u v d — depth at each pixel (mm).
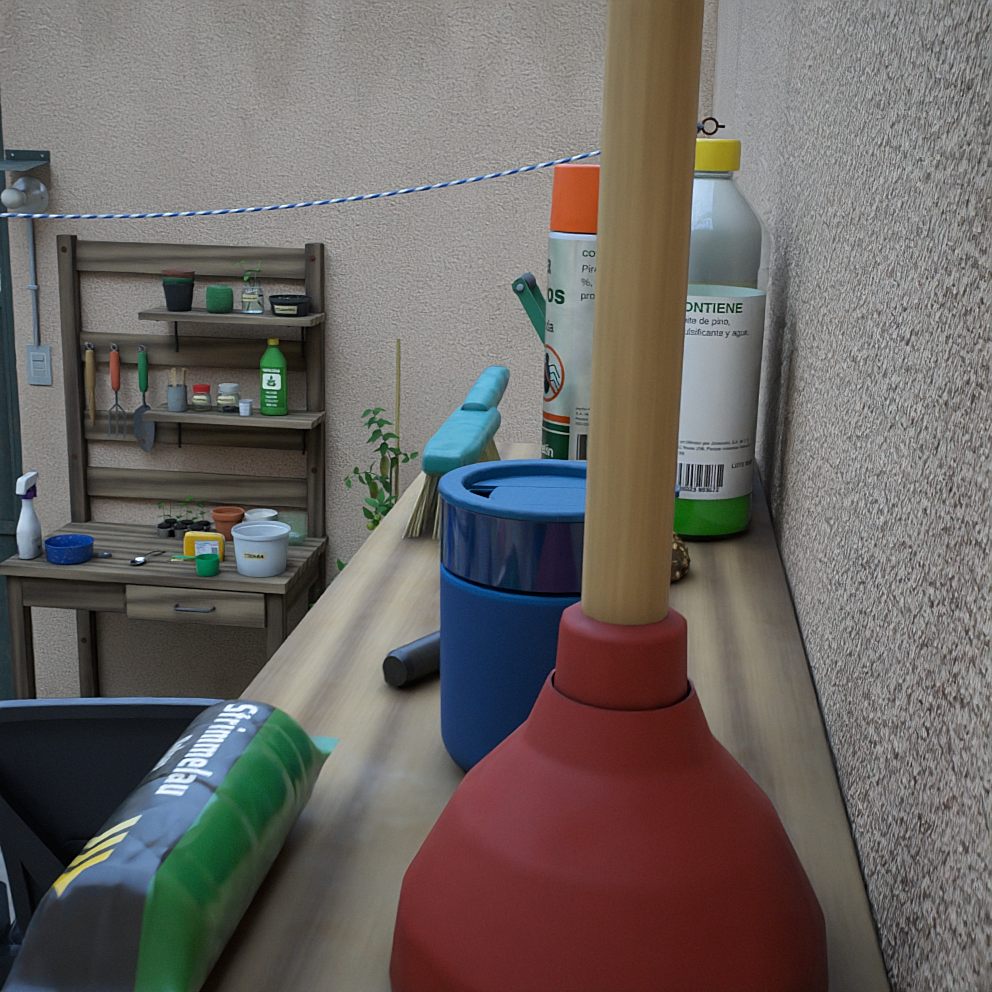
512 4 3593
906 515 451
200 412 3836
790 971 370
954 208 401
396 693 635
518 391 3839
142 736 2347
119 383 3941
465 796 398
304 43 3690
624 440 365
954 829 356
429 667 643
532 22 3597
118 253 3877
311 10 3667
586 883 359
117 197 3863
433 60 3655
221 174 3807
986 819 324
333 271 3829
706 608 764
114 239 3893
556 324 1035
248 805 432
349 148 3741
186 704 2306
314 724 598
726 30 2721
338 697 628
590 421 376
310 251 3774
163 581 3594
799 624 758
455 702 536
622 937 355
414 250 3784
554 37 3599
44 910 373
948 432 392
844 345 633
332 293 3844
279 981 414
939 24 441
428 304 3814
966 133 390
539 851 367
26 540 3680
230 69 3734
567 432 1046
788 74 1060
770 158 1212
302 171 3774
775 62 1218
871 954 436
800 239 882
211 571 3589
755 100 1511
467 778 410
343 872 477
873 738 491
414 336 3842
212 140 3787
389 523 920
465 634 523
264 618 3584
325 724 599
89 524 4051
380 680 650
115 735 2342
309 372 3858
